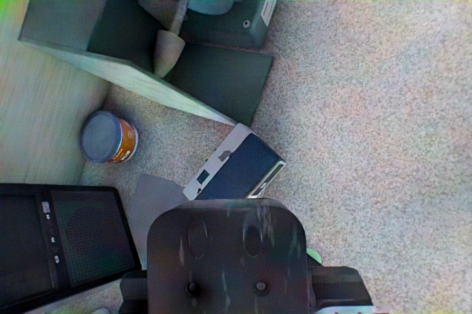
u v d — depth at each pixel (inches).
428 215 10.19
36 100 15.02
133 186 16.64
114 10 11.76
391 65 11.31
